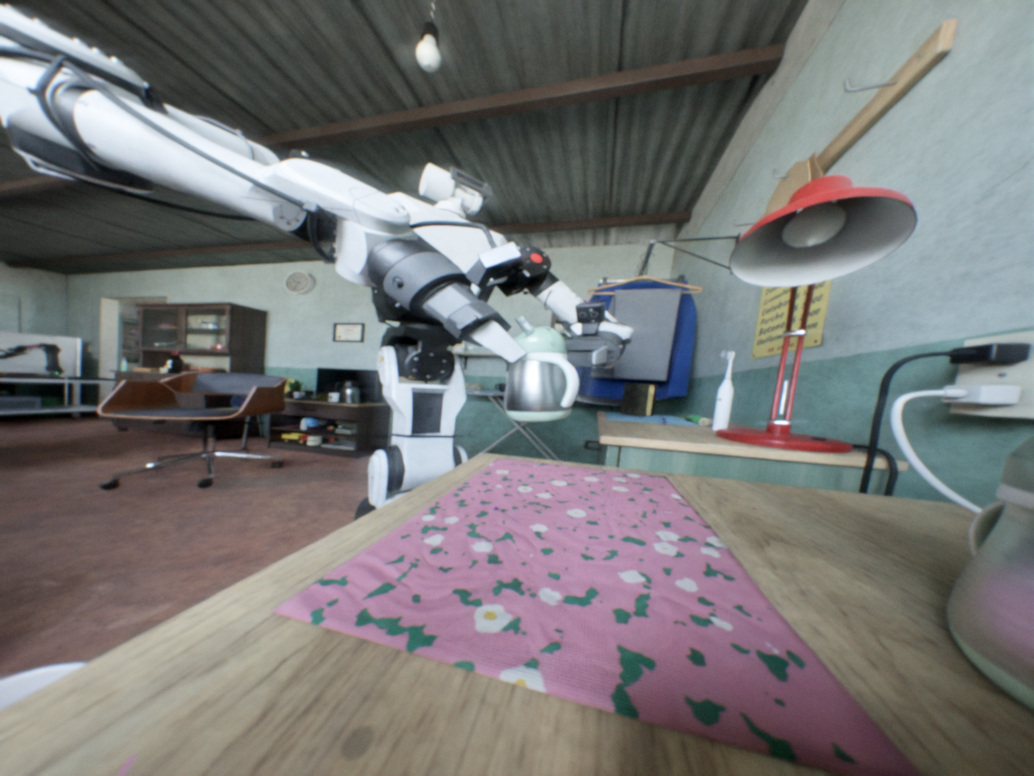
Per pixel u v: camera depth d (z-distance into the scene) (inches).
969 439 12.48
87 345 136.67
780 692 3.97
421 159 53.96
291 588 5.45
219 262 112.85
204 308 103.66
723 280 42.06
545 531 8.12
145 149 9.50
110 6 32.93
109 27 34.83
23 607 28.83
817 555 7.66
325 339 106.56
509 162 53.45
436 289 11.91
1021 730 3.67
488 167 55.41
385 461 22.98
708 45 33.78
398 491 25.55
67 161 10.04
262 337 111.60
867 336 17.92
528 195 63.05
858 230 12.21
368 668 4.02
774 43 33.59
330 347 106.21
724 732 3.46
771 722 3.59
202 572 35.21
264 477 68.92
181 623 4.57
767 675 4.20
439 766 3.03
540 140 48.15
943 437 13.41
